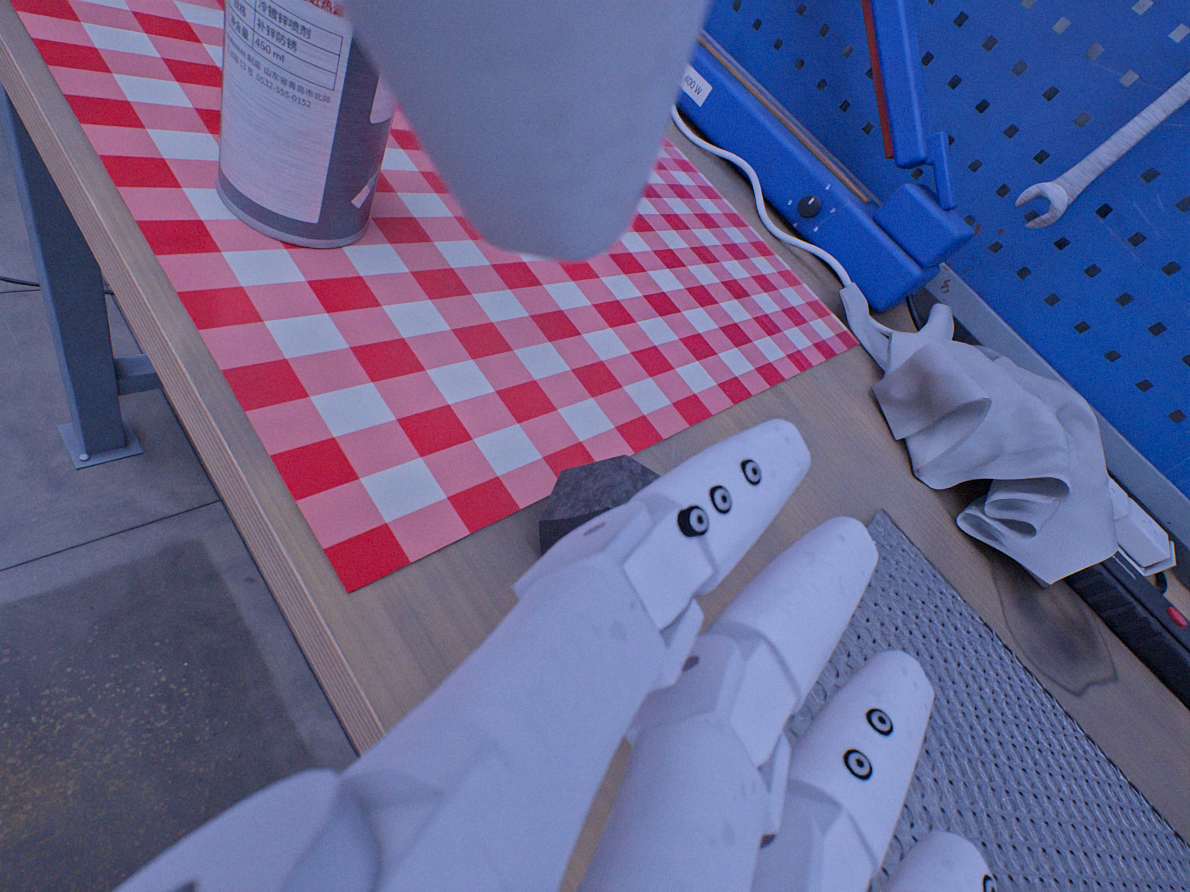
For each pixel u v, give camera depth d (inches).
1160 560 20.58
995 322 23.93
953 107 23.02
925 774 10.46
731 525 2.66
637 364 13.37
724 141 25.06
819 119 26.33
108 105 10.10
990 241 23.45
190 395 8.27
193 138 10.64
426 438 9.31
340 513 7.91
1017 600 15.79
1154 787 13.80
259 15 7.75
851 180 24.81
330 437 8.50
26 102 10.06
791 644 2.77
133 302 8.97
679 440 12.59
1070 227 21.72
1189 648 16.47
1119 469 22.62
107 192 9.13
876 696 3.11
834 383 18.08
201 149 10.57
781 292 20.09
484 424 10.08
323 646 7.39
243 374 8.40
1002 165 22.52
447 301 11.45
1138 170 20.14
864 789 2.70
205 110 11.22
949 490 17.67
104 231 8.92
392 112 9.59
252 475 7.69
